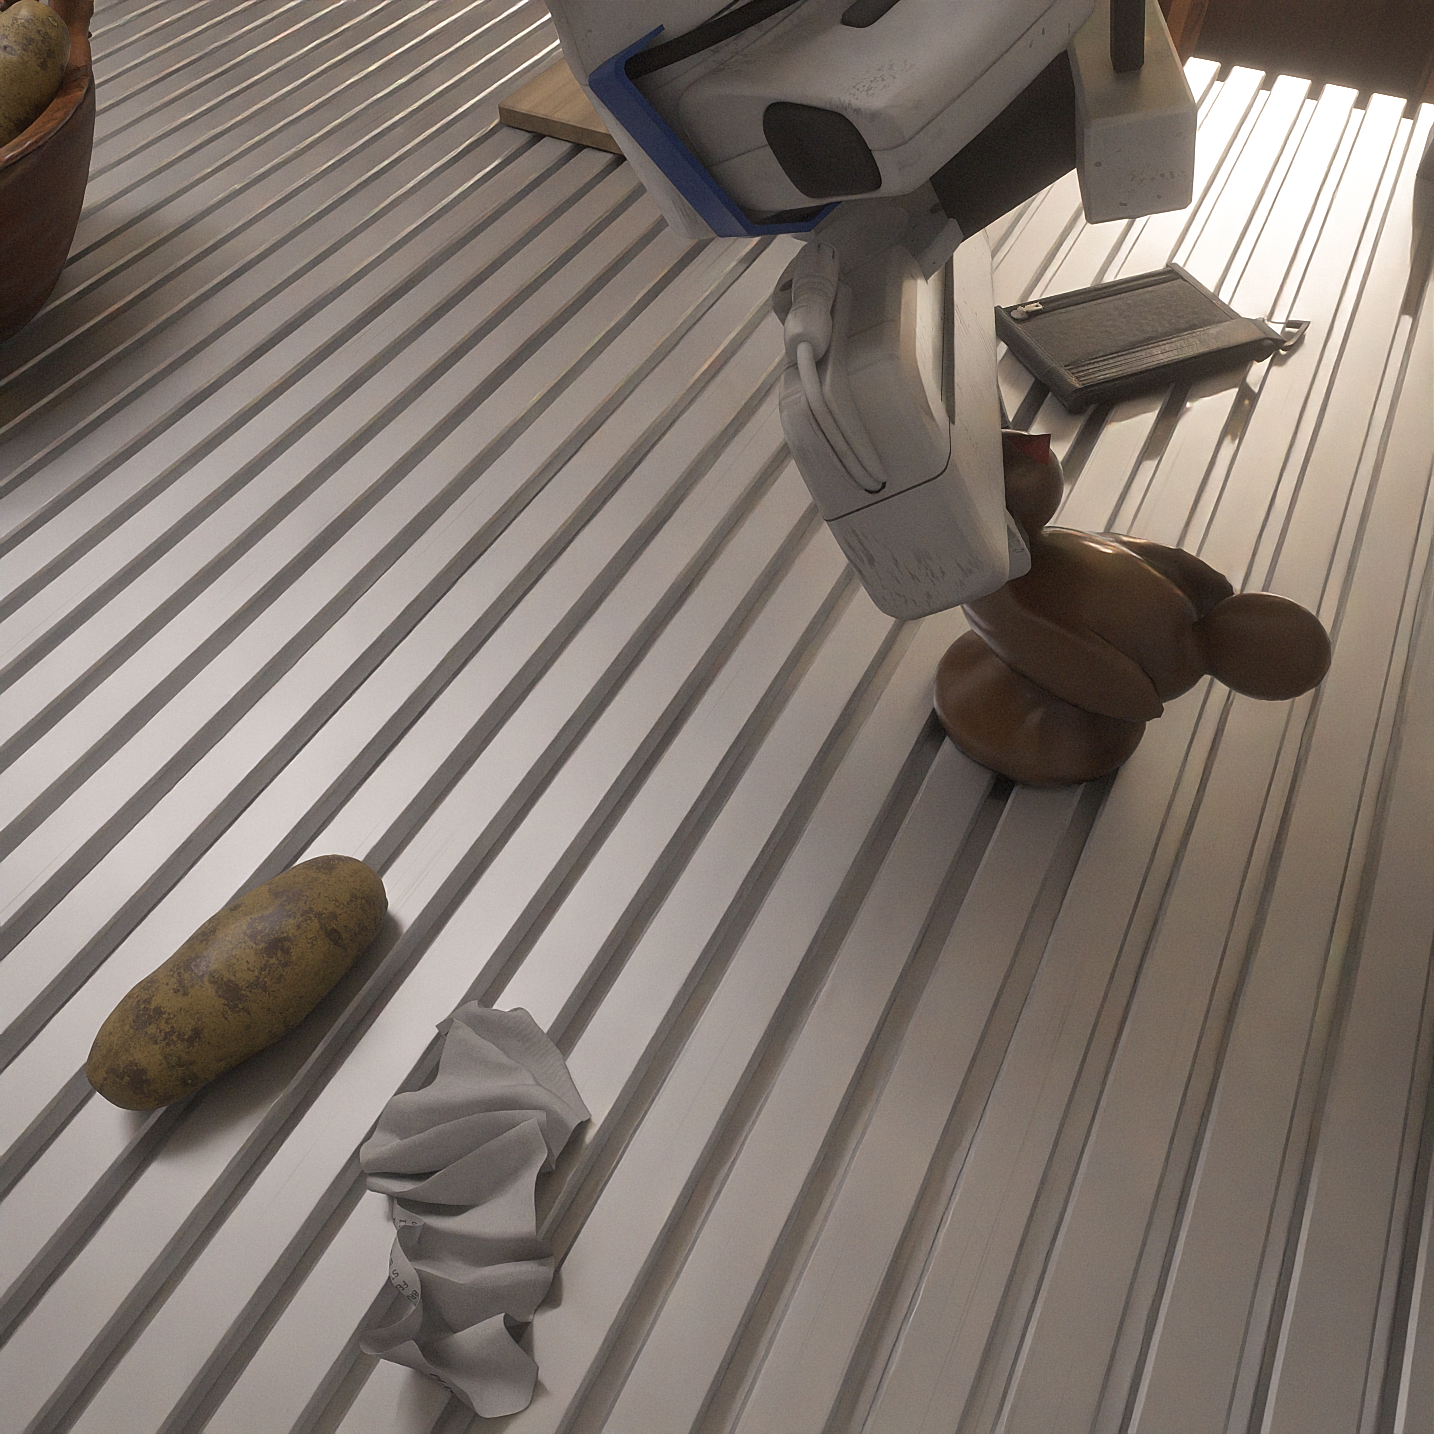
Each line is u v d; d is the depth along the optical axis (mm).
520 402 583
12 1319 334
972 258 393
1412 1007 382
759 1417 310
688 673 472
